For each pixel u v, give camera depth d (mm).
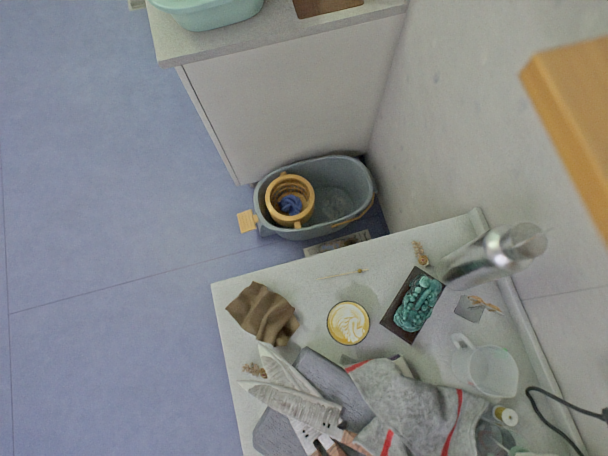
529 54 583
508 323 801
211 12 838
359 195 1601
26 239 1691
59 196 1748
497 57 656
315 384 724
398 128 1202
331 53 1008
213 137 1230
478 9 673
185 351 1551
